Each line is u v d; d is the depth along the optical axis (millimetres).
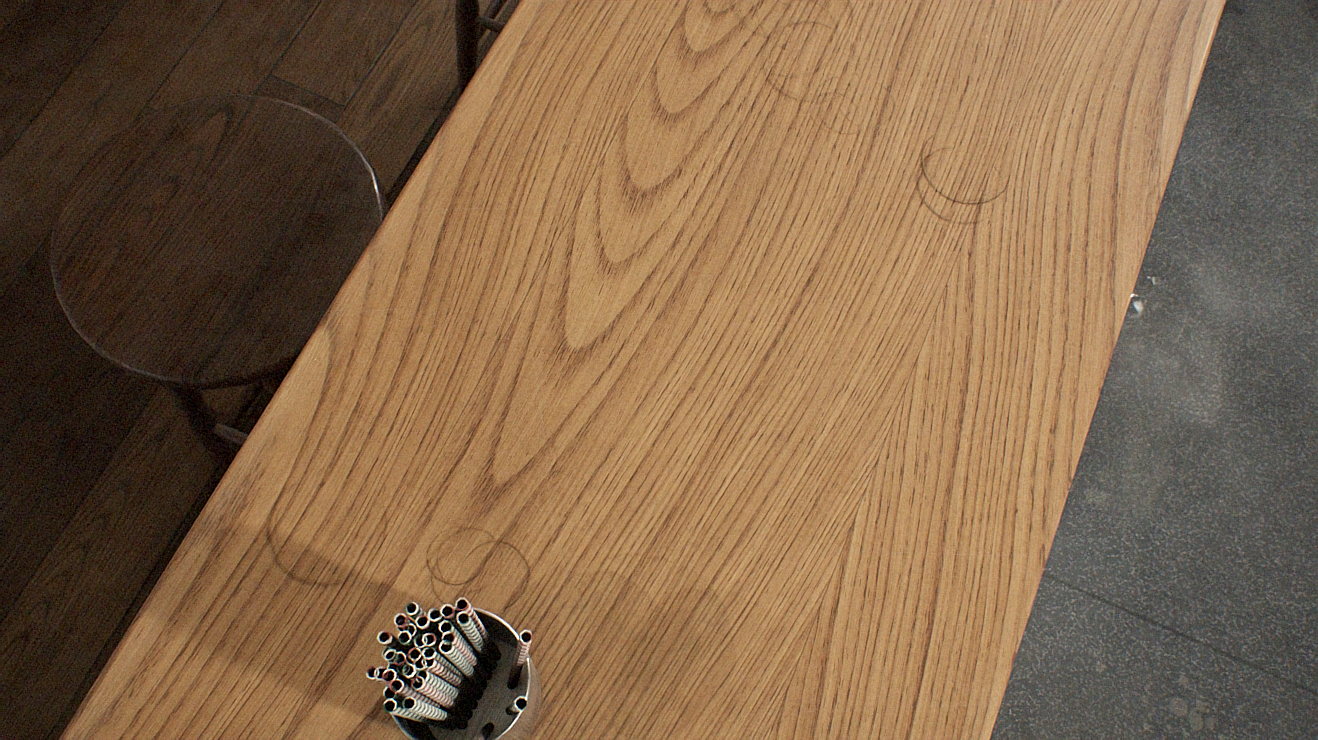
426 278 784
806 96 856
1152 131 860
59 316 1895
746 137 840
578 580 713
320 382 753
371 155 2039
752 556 724
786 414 761
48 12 2117
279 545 711
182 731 668
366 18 2148
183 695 676
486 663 649
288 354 1088
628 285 790
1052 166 844
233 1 2147
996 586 725
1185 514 1866
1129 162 849
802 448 752
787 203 821
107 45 2097
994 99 863
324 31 2133
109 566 1748
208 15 2133
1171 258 2044
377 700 680
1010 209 828
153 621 691
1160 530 1854
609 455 744
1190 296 2017
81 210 1133
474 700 665
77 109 2044
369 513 722
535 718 669
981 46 881
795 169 832
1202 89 2185
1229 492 1884
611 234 804
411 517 722
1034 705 1741
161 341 1087
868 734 687
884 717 691
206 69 2089
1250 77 2201
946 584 724
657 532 727
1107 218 830
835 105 854
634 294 788
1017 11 896
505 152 825
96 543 1760
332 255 1130
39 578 1736
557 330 775
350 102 2078
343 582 705
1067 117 861
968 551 732
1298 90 2196
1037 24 892
